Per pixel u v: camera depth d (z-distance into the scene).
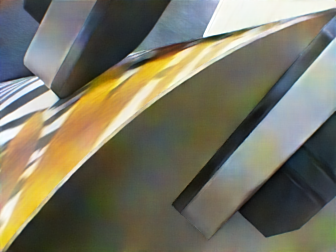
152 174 0.212
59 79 0.107
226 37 0.102
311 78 0.086
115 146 0.216
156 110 0.196
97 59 0.112
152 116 0.200
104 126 0.089
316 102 0.087
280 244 0.194
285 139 0.092
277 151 0.093
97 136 0.088
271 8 0.344
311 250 0.190
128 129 0.209
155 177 0.212
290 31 0.128
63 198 0.229
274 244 0.195
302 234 0.190
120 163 0.218
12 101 0.145
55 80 0.108
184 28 0.386
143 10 0.111
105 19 0.100
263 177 0.096
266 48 0.144
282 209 0.102
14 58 0.305
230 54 0.151
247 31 0.100
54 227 0.226
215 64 0.160
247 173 0.097
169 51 0.112
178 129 0.198
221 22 0.351
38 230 0.226
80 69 0.108
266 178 0.096
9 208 0.091
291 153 0.092
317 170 0.097
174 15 0.394
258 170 0.096
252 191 0.098
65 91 0.111
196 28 0.392
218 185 0.101
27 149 0.105
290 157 0.098
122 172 0.218
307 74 0.086
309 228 0.189
